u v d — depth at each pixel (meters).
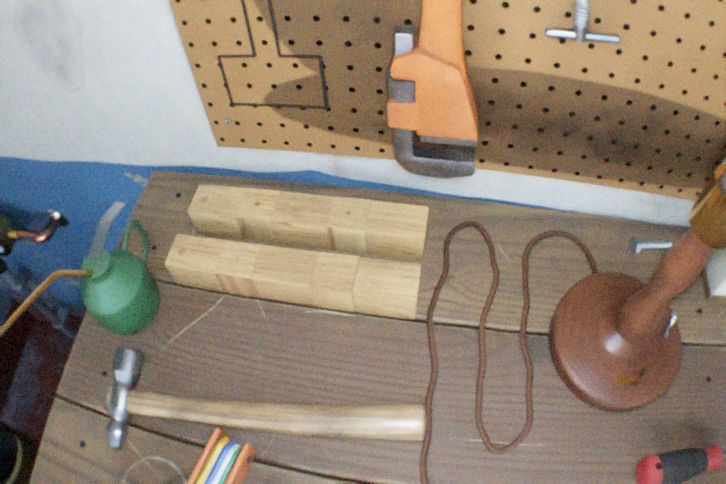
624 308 0.396
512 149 0.464
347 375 0.450
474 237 0.533
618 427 0.399
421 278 0.507
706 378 0.414
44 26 0.434
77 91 0.518
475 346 0.460
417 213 0.504
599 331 0.427
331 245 0.526
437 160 0.440
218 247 0.491
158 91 0.506
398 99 0.386
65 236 0.853
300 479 0.394
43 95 0.529
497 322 0.474
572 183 0.517
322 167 0.571
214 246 0.492
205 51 0.423
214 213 0.517
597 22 0.331
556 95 0.400
